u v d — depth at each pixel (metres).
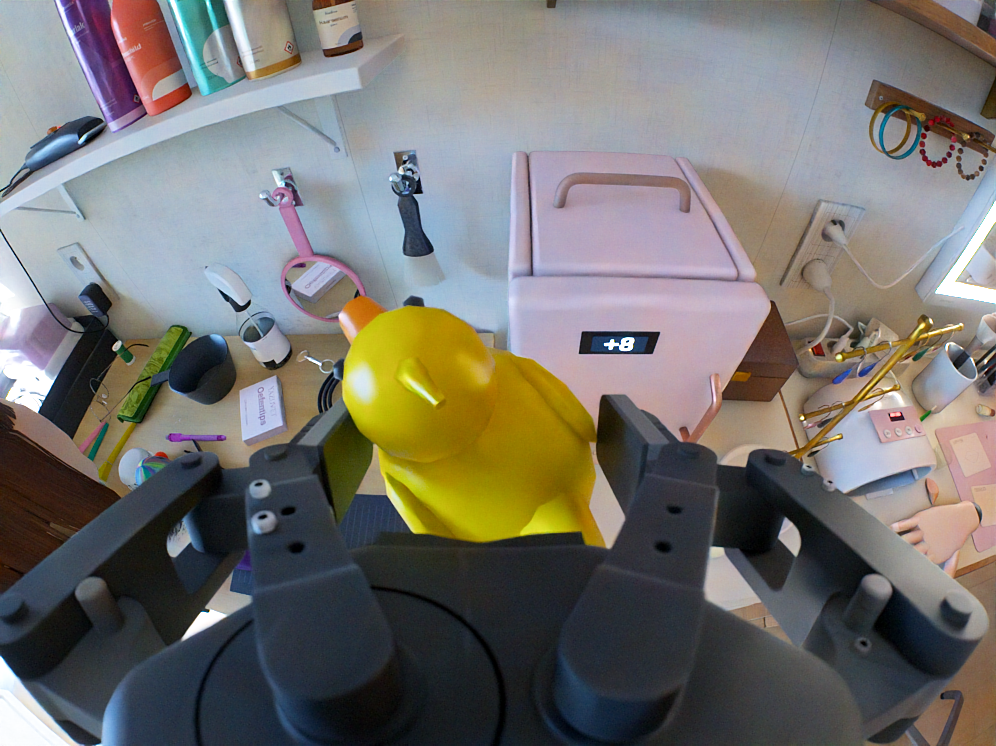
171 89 0.276
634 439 0.093
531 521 0.113
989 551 0.341
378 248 0.558
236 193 0.481
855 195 0.407
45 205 0.456
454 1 0.305
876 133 0.334
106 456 0.561
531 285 0.275
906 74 0.264
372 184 0.477
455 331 0.097
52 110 0.329
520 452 0.113
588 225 0.313
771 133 0.373
